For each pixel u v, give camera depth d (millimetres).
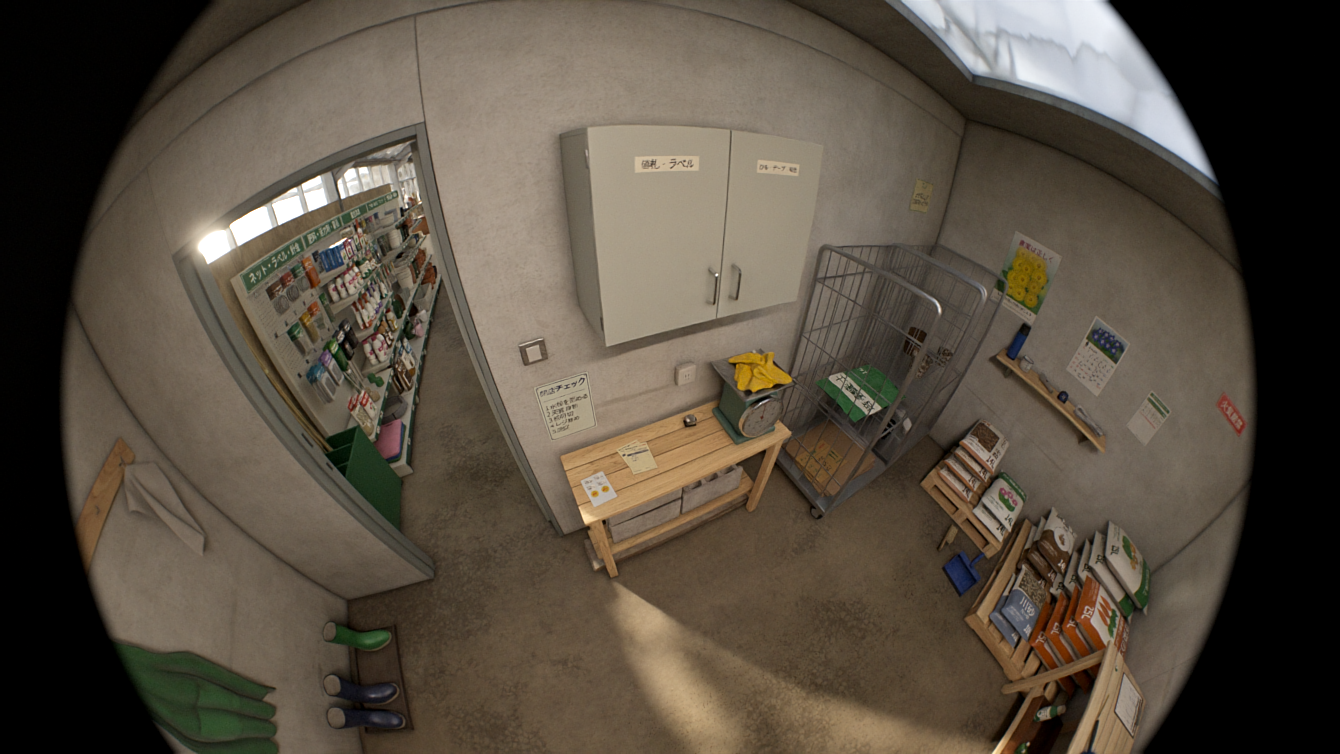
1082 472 1111
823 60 779
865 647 1302
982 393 1841
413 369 2838
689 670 1319
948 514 1827
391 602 1423
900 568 1607
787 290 1061
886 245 1491
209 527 551
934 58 633
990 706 817
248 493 721
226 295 796
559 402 1272
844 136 1037
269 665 548
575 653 1372
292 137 350
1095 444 925
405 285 3508
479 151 645
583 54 581
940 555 1617
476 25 420
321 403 1610
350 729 754
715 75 737
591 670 1312
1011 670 884
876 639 1322
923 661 1162
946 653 1154
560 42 537
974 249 1585
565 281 994
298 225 1480
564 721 1107
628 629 1480
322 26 208
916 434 2197
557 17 484
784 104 871
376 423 1923
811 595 1568
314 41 223
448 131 574
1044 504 1410
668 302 886
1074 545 1133
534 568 1708
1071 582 927
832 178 1157
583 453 1434
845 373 1790
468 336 993
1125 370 758
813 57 764
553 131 696
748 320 1468
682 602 1589
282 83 243
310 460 875
